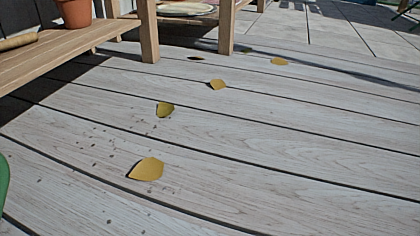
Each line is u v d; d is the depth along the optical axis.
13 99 0.653
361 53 1.007
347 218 0.350
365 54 1.001
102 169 0.439
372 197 0.380
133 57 0.903
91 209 0.365
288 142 0.507
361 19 1.695
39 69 0.450
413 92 0.708
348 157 0.465
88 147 0.488
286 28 1.289
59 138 0.509
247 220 0.357
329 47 1.049
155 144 0.500
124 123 0.559
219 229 0.345
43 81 0.750
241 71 0.797
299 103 0.636
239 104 0.629
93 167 0.442
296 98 0.658
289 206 0.376
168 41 1.058
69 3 0.632
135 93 0.674
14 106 0.620
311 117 0.583
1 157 0.263
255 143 0.505
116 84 0.721
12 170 0.423
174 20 0.917
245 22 1.369
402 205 0.363
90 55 0.937
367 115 0.593
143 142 0.505
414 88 0.733
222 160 0.464
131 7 1.258
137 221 0.352
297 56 0.928
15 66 0.463
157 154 0.476
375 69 0.857
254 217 0.361
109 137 0.516
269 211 0.369
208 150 0.487
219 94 0.671
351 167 0.442
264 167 0.456
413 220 0.338
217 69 0.807
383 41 1.208
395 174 0.421
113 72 0.793
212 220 0.366
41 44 0.585
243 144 0.502
